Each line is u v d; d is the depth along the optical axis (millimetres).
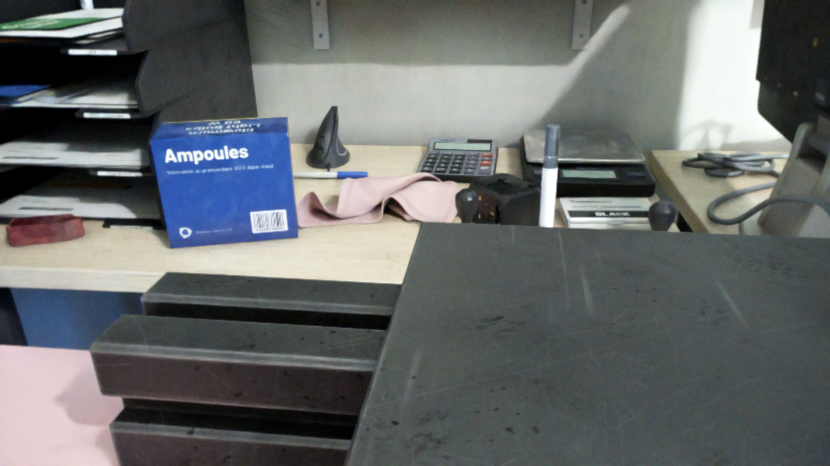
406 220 759
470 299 162
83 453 181
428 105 1024
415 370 136
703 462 111
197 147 658
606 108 996
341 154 950
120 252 692
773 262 178
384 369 136
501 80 995
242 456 165
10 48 838
